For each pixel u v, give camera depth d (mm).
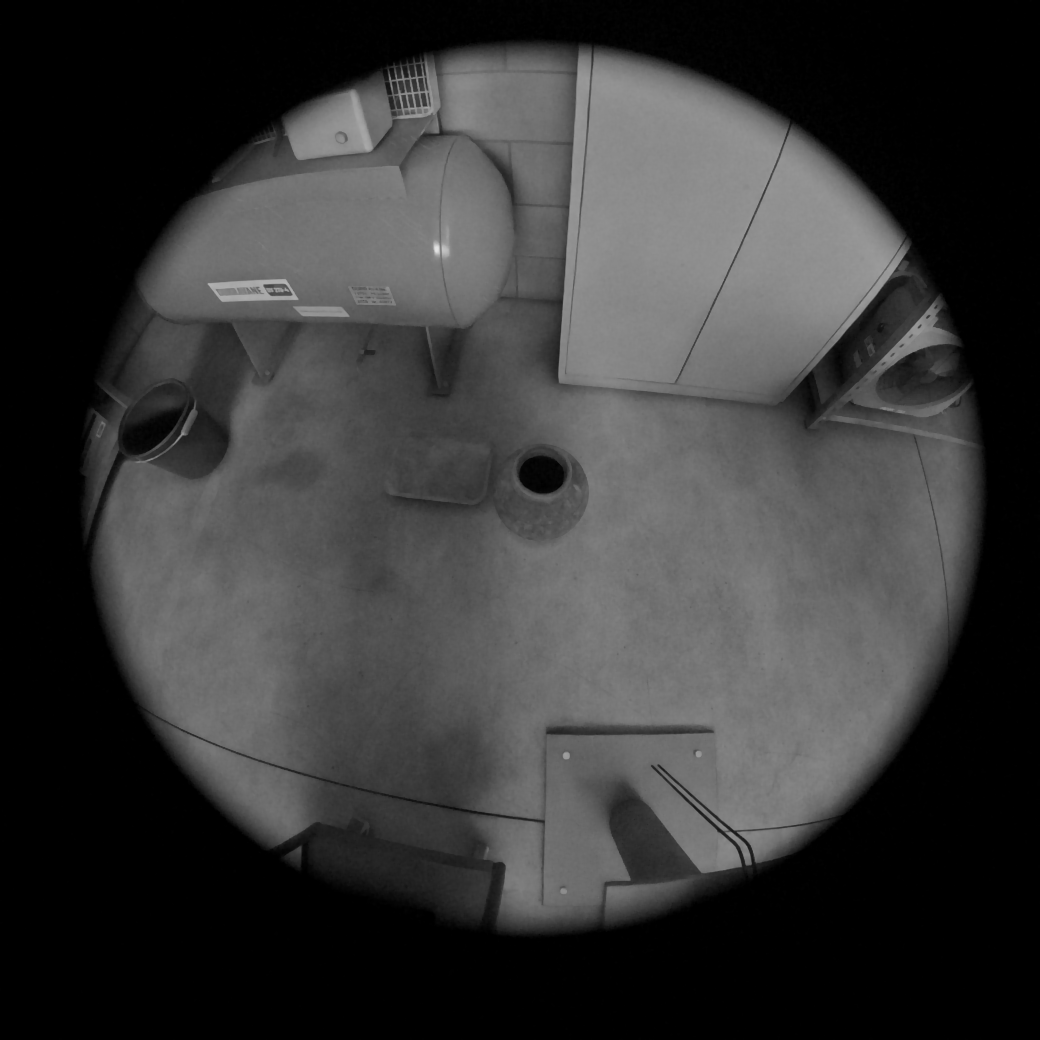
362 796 916
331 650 1062
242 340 1292
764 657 1039
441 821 896
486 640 1072
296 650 1061
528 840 878
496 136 1012
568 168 1080
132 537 1194
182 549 1178
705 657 1044
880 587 1101
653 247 873
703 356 1180
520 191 1164
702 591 1115
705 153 661
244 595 1121
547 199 1180
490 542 1180
